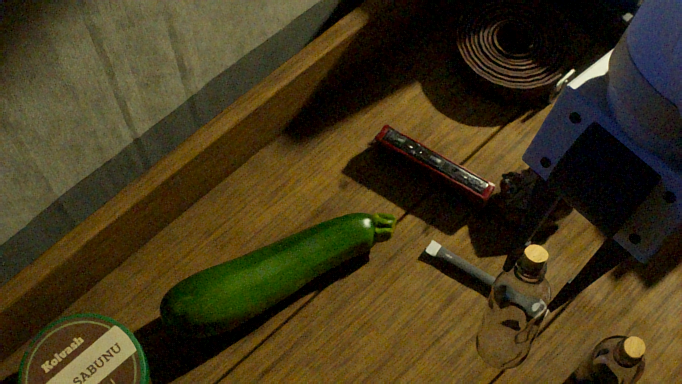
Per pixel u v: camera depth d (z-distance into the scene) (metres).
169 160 0.685
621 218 0.423
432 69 0.808
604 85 0.441
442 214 0.743
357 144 0.772
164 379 0.679
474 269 0.714
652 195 0.429
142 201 0.676
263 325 0.700
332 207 0.746
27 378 0.635
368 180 0.757
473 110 0.789
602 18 0.795
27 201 0.621
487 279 0.710
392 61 0.811
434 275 0.719
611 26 0.792
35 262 0.647
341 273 0.721
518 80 0.771
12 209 0.613
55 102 0.567
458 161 0.766
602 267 0.509
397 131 0.739
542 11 0.804
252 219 0.740
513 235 0.735
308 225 0.738
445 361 0.687
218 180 0.748
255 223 0.739
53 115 0.575
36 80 0.538
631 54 0.400
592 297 0.711
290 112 0.760
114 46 0.573
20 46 0.506
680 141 0.399
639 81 0.396
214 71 0.688
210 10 0.625
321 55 0.730
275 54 0.740
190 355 0.688
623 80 0.407
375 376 0.682
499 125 0.782
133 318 0.701
